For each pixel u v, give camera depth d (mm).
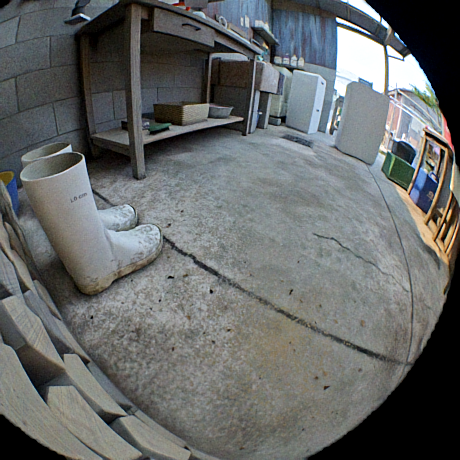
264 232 592
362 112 1296
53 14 442
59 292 384
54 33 535
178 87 1430
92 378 146
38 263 444
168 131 984
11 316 80
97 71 872
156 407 212
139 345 312
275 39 2150
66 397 67
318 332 313
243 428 170
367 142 1412
